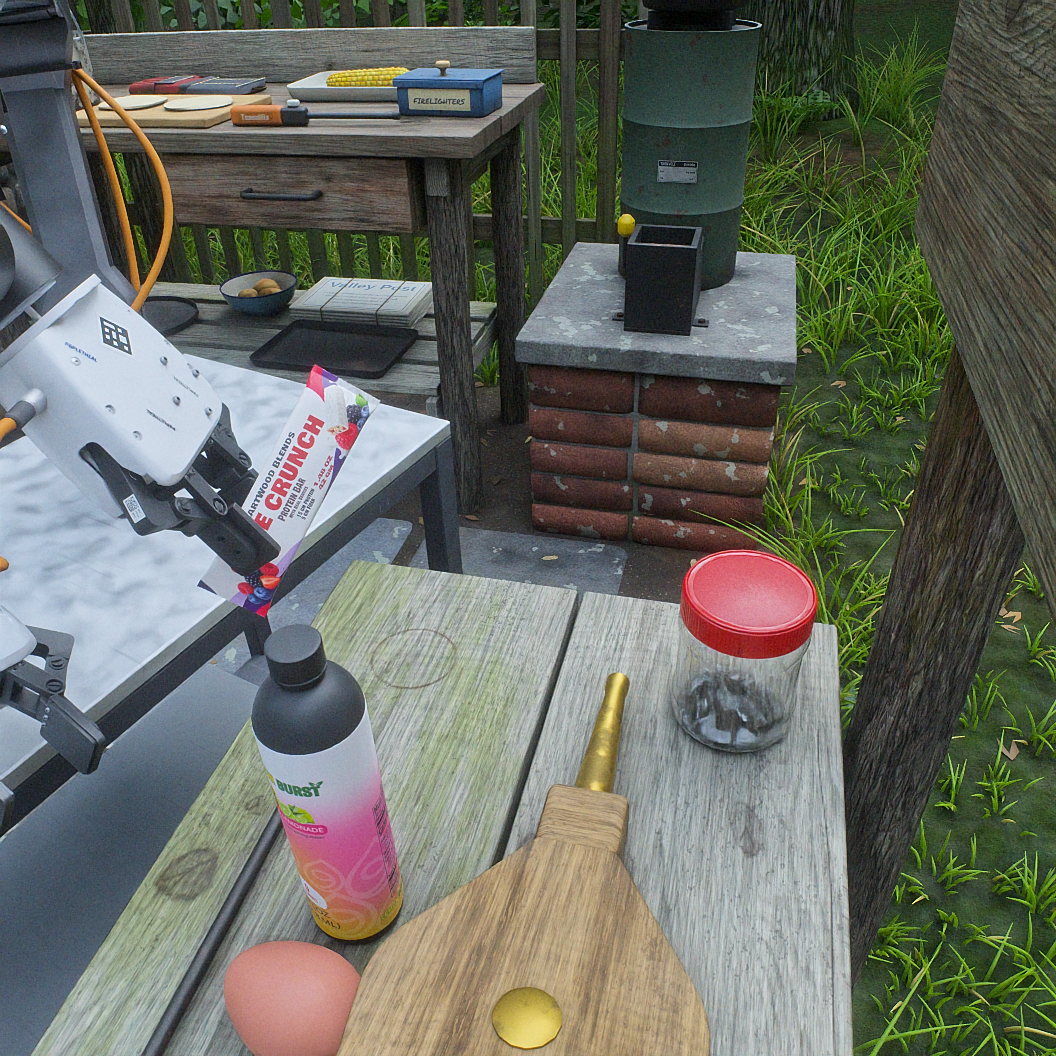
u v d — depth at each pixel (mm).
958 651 528
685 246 1535
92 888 868
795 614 538
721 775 581
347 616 721
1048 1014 1049
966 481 468
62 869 886
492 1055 376
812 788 570
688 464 1715
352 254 2822
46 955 811
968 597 504
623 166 1759
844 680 1521
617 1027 390
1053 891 1183
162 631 642
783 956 479
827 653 672
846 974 470
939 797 1317
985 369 329
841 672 1511
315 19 2427
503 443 2209
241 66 1994
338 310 2066
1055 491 244
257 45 1958
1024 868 1214
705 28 1580
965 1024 965
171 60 2023
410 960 421
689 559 1810
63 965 803
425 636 699
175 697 1082
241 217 1651
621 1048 381
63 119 651
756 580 566
